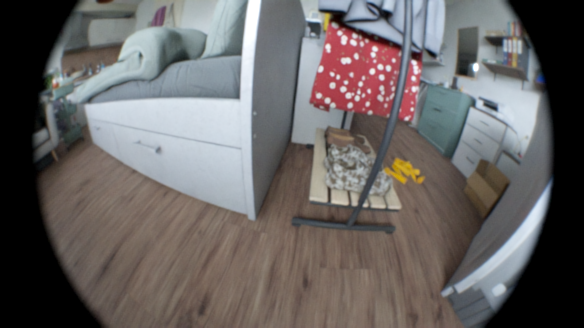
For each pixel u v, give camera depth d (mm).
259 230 542
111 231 298
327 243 516
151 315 140
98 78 359
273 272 402
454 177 963
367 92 503
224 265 392
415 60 443
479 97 775
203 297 274
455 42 1150
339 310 288
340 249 492
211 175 515
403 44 269
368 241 519
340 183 544
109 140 615
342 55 426
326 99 491
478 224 460
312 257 462
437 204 683
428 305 215
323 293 344
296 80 1081
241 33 442
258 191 570
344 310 286
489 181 590
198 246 426
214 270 367
